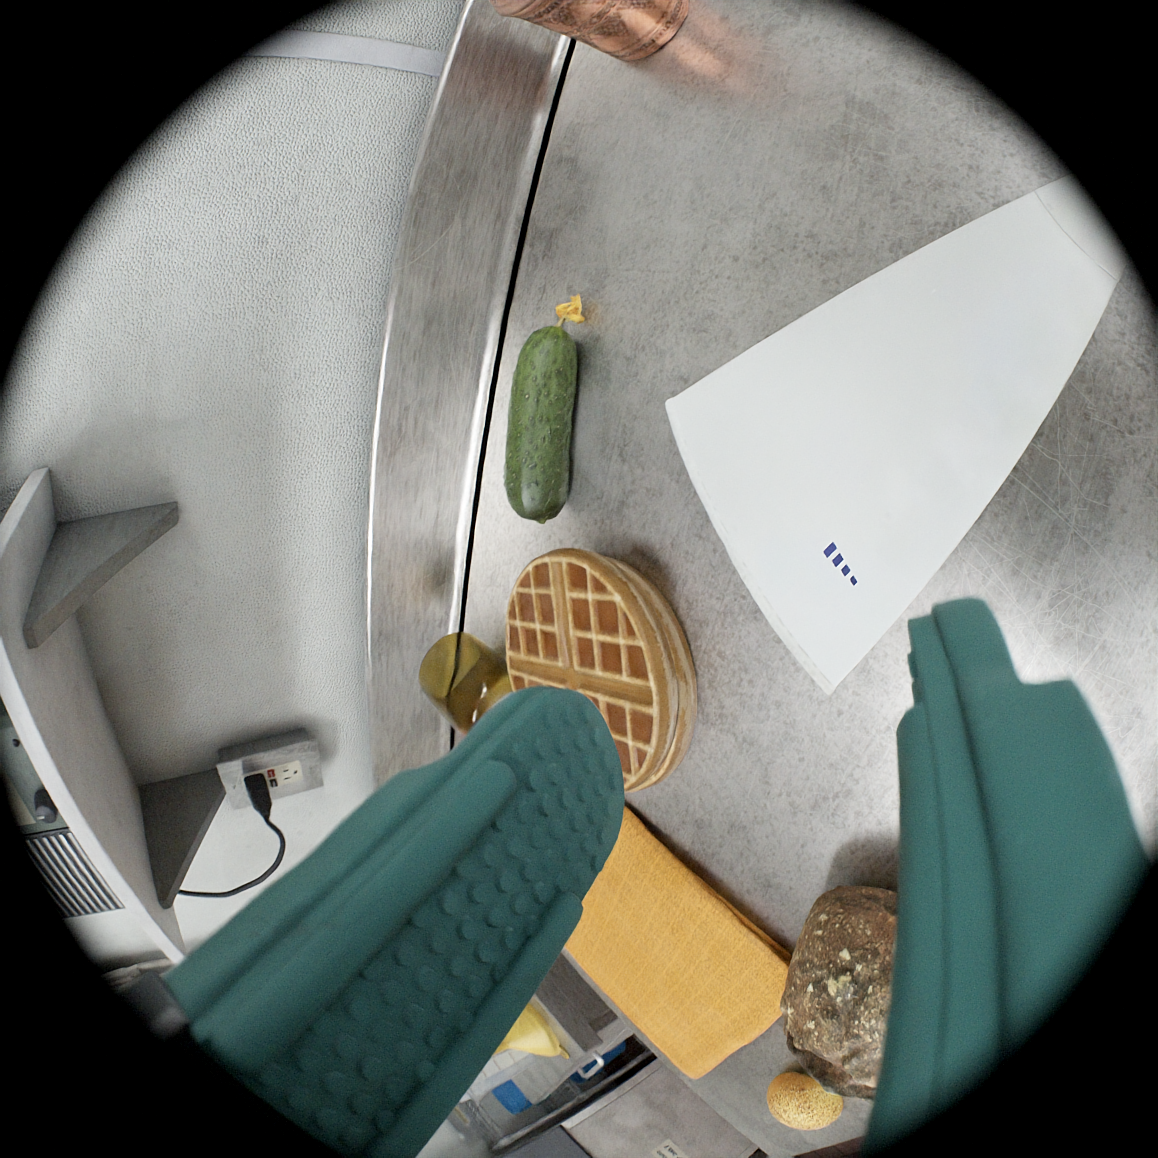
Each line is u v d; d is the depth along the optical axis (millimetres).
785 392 269
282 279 355
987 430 192
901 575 239
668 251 315
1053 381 163
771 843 326
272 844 625
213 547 425
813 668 284
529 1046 658
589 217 361
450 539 565
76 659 319
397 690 613
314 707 583
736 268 281
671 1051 419
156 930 313
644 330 344
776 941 329
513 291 446
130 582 375
